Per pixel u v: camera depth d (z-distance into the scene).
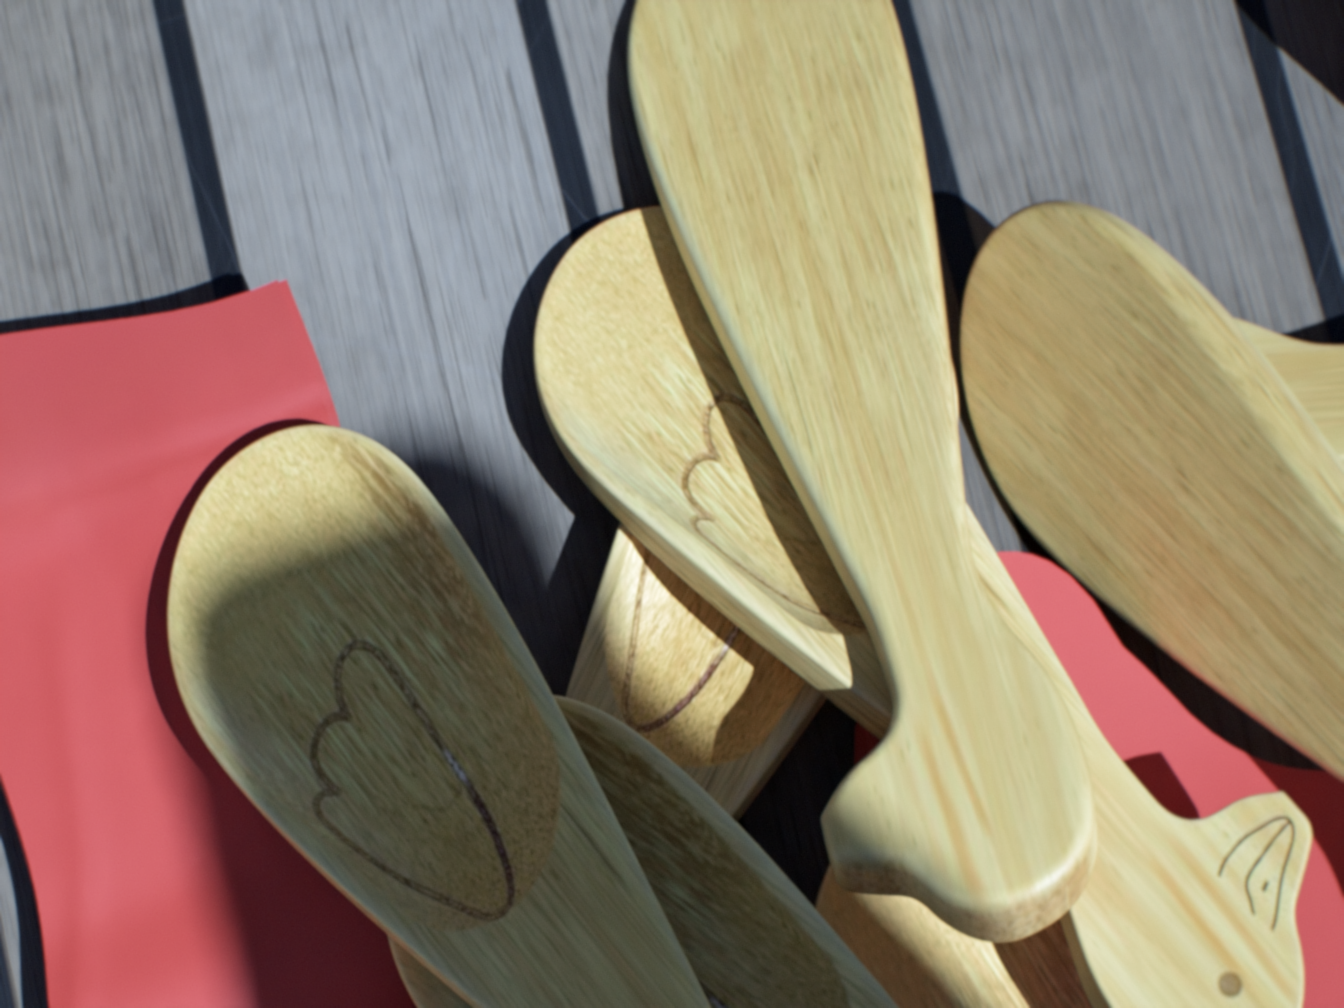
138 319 0.441
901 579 0.414
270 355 0.441
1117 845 0.407
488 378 0.456
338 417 0.456
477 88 0.464
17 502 0.441
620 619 0.439
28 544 0.440
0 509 0.440
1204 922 0.402
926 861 0.398
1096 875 0.405
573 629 0.450
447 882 0.409
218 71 0.465
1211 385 0.416
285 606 0.428
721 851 0.405
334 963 0.432
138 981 0.430
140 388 0.440
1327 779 0.434
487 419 0.455
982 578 0.423
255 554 0.431
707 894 0.407
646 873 0.411
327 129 0.463
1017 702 0.403
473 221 0.460
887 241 0.435
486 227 0.460
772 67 0.451
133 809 0.435
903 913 0.422
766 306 0.436
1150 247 0.423
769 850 0.444
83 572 0.440
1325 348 0.441
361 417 0.456
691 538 0.429
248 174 0.462
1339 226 0.459
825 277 0.435
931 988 0.421
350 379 0.457
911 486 0.419
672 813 0.409
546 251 0.459
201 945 0.431
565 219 0.460
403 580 0.424
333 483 0.430
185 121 0.464
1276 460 0.411
